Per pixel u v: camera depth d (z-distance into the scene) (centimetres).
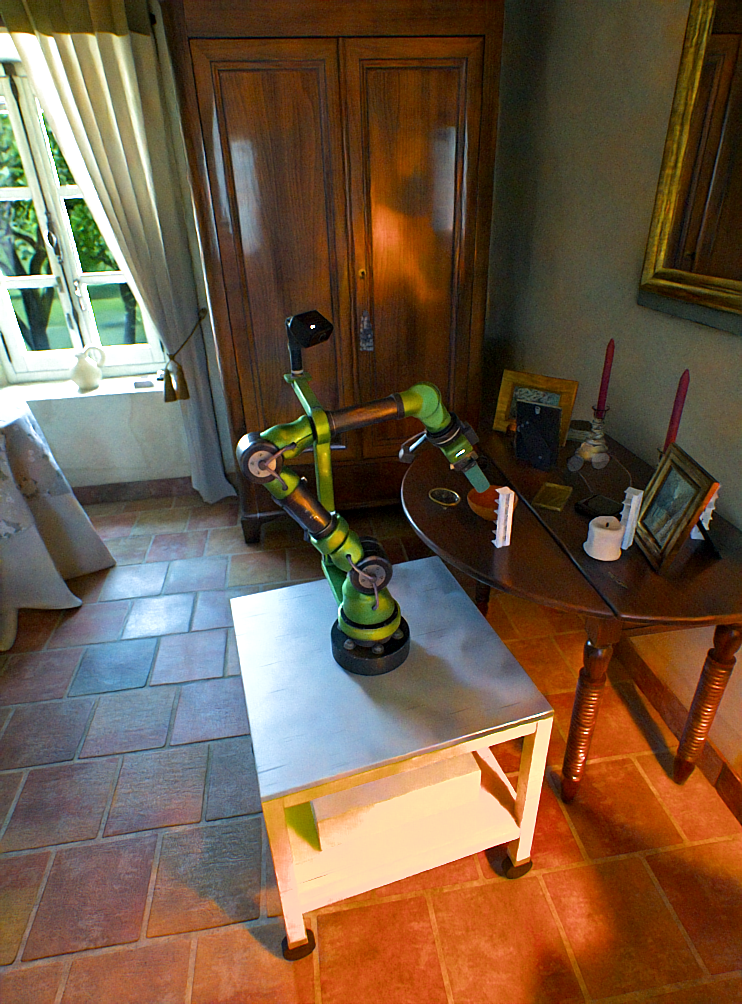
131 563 256.7
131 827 148.6
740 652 139.1
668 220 143.5
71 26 206.9
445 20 186.8
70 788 159.1
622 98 163.3
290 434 95.9
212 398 291.7
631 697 180.2
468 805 127.2
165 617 222.8
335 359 234.7
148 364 310.0
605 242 179.0
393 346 235.9
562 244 206.2
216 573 247.6
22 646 211.0
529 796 118.5
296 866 117.0
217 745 169.9
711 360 139.0
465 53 191.7
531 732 108.7
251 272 214.8
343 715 108.0
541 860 137.7
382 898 131.7
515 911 128.2
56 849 144.3
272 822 97.6
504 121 245.6
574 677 188.4
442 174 208.8
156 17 219.6
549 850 139.7
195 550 264.4
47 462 225.4
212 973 120.0
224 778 160.2
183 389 272.8
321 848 118.9
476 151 205.8
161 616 223.4
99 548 249.2
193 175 197.0
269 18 180.0
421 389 100.6
